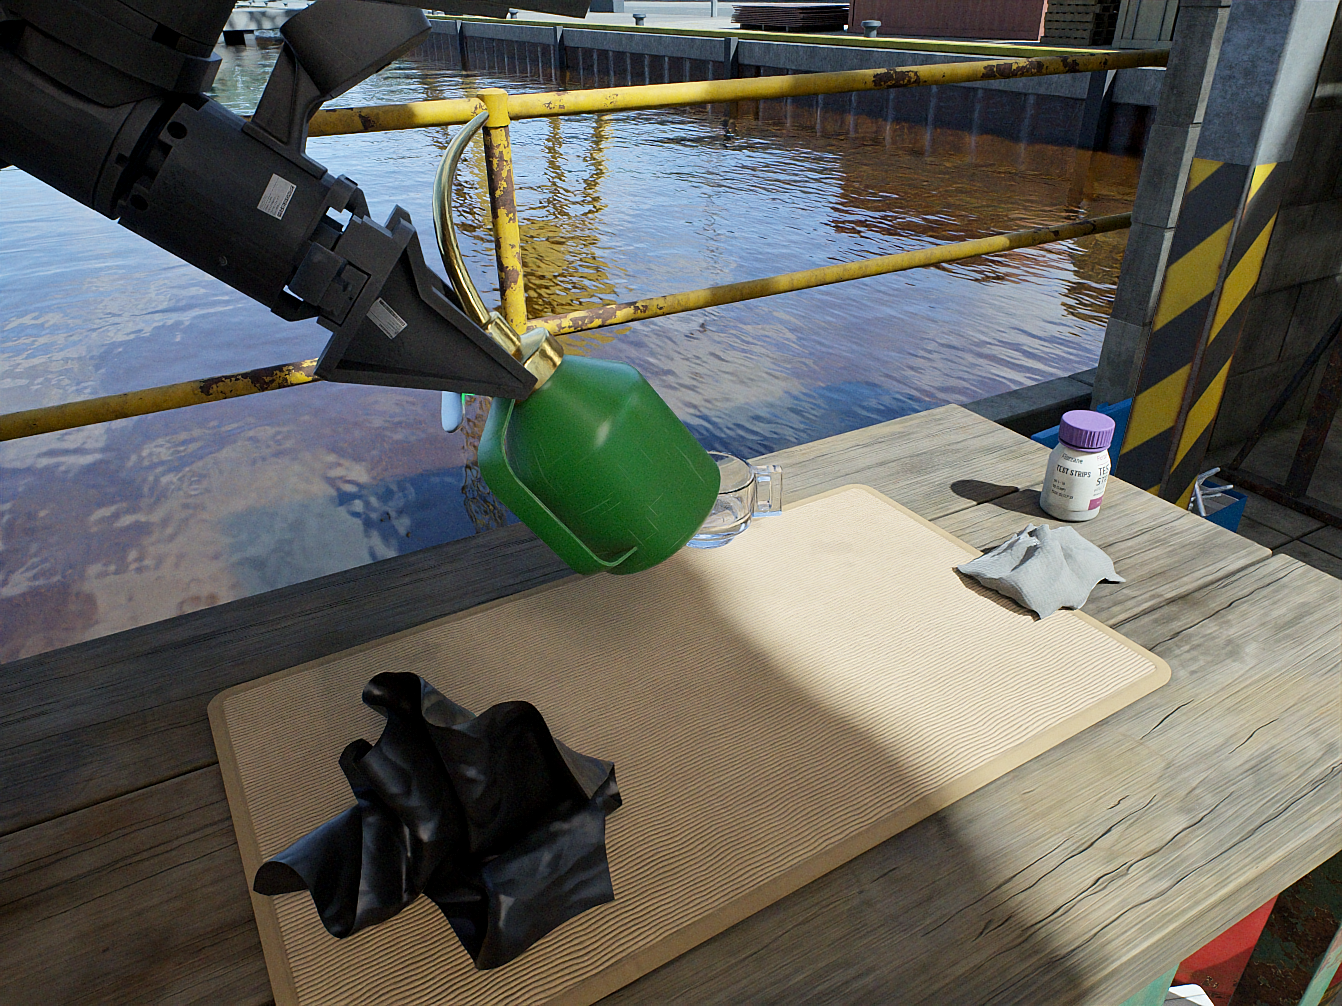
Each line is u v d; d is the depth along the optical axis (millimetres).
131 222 339
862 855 430
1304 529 2346
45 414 1504
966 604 594
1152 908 403
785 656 552
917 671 538
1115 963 381
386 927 398
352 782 414
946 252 2302
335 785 469
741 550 656
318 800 461
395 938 393
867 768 472
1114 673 533
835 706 513
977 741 488
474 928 393
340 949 389
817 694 522
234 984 380
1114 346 2395
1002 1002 367
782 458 791
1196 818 445
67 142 307
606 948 387
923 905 406
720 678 536
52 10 286
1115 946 387
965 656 549
